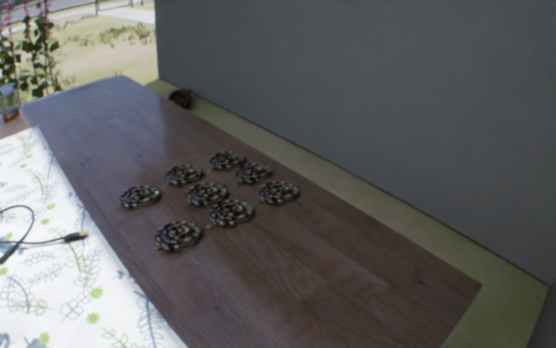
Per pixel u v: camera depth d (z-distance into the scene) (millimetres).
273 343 436
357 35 1969
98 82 1240
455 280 517
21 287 472
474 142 1673
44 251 541
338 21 2025
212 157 777
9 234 566
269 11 2392
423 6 1602
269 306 485
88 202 658
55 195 670
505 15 1303
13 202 644
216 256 561
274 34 2443
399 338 437
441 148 1836
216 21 2851
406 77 1844
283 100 2622
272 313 475
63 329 423
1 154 806
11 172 736
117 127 924
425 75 1754
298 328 455
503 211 1655
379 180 2237
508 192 1603
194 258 555
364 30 1922
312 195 697
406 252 572
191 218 633
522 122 1434
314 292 506
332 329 454
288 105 2603
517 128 1464
